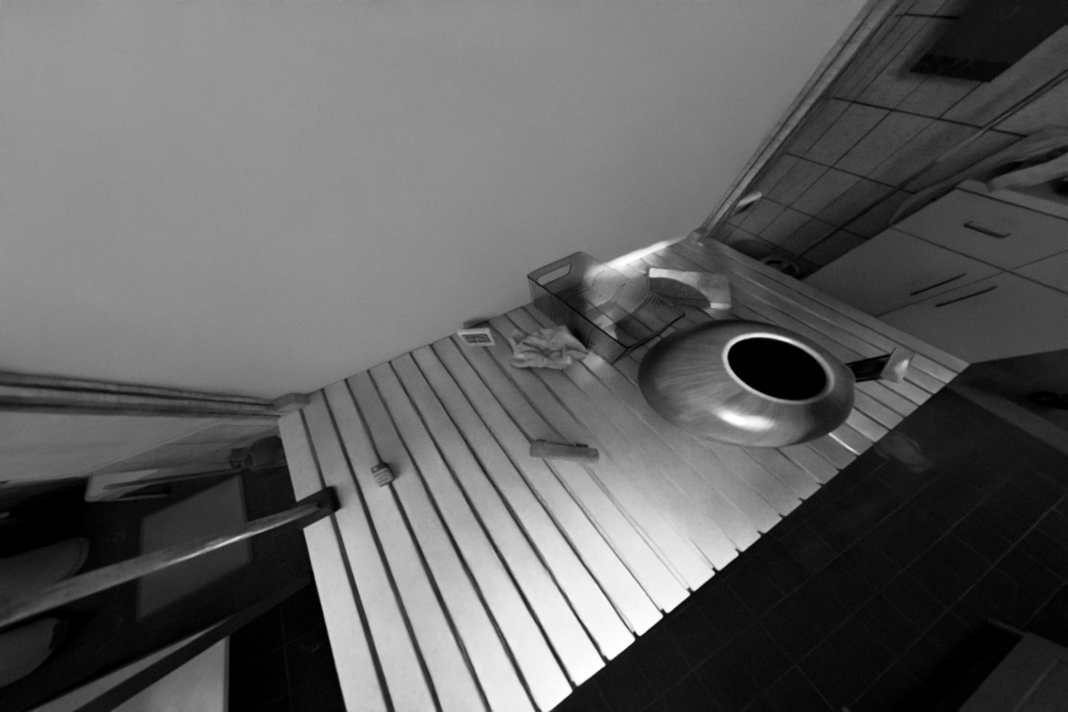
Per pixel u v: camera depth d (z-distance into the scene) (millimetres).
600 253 585
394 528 391
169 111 165
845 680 724
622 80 279
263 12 151
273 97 179
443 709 296
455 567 364
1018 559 847
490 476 436
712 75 326
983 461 1003
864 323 562
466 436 462
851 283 993
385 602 347
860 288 981
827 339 544
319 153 215
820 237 1218
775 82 386
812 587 829
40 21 126
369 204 268
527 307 624
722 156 484
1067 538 871
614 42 246
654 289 606
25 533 991
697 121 380
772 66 358
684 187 514
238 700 745
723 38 292
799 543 889
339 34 170
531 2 198
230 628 653
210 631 626
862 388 483
